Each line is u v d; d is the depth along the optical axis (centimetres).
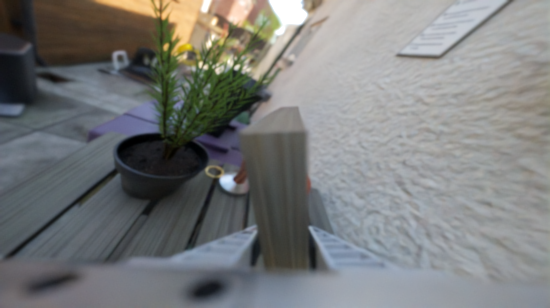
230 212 26.4
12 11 109.2
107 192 20.6
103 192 20.4
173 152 20.0
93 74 168.3
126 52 222.4
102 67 186.3
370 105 50.9
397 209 30.6
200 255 5.9
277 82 209.8
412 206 29.0
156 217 21.0
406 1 65.6
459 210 24.2
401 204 30.5
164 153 19.7
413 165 32.3
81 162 22.0
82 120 119.0
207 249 6.8
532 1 30.7
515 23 31.0
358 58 72.7
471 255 21.2
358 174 41.3
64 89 134.4
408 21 57.8
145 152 20.1
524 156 22.0
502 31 32.1
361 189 38.5
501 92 27.4
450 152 28.7
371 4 93.6
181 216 22.5
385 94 48.3
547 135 21.4
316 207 37.6
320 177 52.0
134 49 232.1
